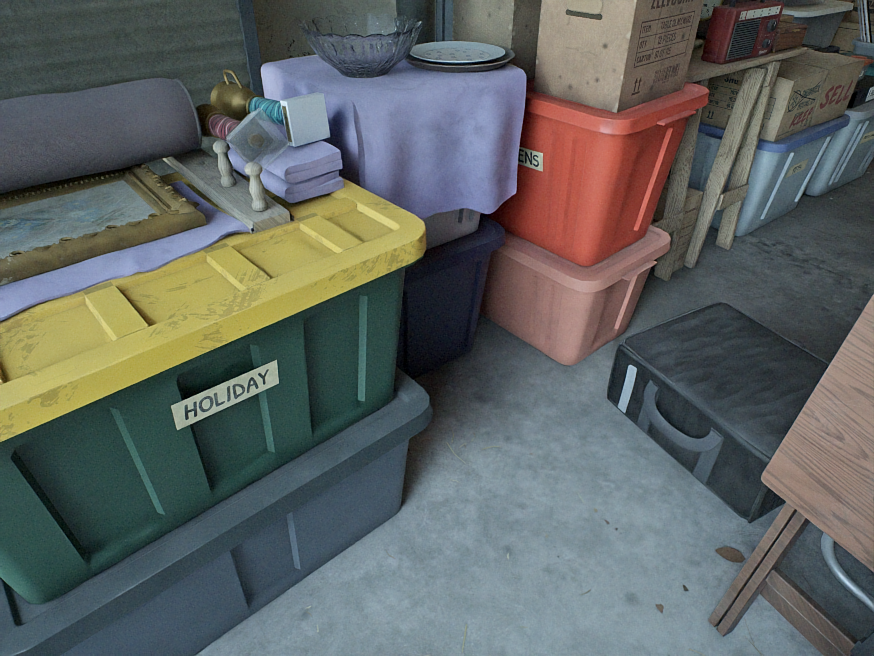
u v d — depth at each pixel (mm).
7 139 922
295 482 1018
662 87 1450
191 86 2052
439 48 1449
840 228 2558
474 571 1261
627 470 1483
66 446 746
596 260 1610
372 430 1116
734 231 2339
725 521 1364
